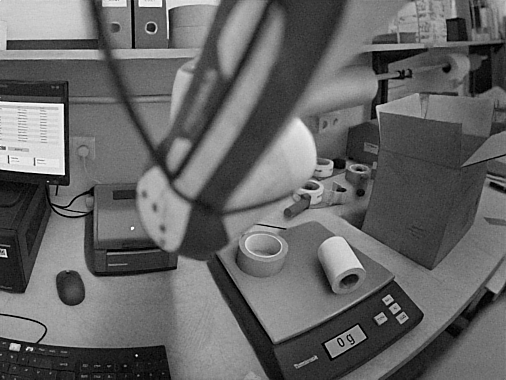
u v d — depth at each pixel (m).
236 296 0.321
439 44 0.643
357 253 0.297
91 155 0.856
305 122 0.943
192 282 0.418
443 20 0.679
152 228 0.165
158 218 0.159
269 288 0.301
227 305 0.332
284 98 0.090
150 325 0.311
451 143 0.230
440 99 0.412
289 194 0.161
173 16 0.694
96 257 0.461
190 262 0.488
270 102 0.095
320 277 0.281
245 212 0.146
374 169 0.626
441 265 0.179
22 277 0.390
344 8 0.073
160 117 0.924
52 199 0.828
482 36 0.706
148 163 0.194
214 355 0.221
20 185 0.582
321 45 0.079
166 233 0.152
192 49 0.593
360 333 0.145
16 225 0.428
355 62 0.975
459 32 0.698
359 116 0.956
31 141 0.545
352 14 0.074
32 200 0.544
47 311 0.344
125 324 0.317
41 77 0.920
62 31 0.935
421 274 0.191
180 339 0.269
